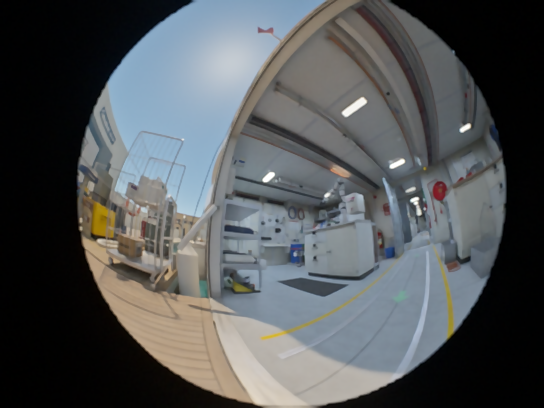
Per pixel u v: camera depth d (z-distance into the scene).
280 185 3.522
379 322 0.418
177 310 0.429
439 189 1.945
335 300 0.963
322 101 1.359
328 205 5.277
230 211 2.024
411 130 1.388
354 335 0.378
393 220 2.389
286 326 0.581
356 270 1.487
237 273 2.176
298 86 1.178
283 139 2.002
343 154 2.335
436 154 1.764
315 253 2.183
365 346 0.254
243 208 1.856
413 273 0.972
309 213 5.125
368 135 1.825
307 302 0.998
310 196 4.257
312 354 0.286
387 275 1.302
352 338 0.356
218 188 1.315
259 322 0.611
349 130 1.778
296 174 3.018
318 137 1.961
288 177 3.138
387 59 0.639
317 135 1.921
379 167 2.497
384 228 3.330
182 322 0.332
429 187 2.320
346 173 2.838
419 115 1.175
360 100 1.234
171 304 0.460
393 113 1.234
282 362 0.233
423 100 0.890
